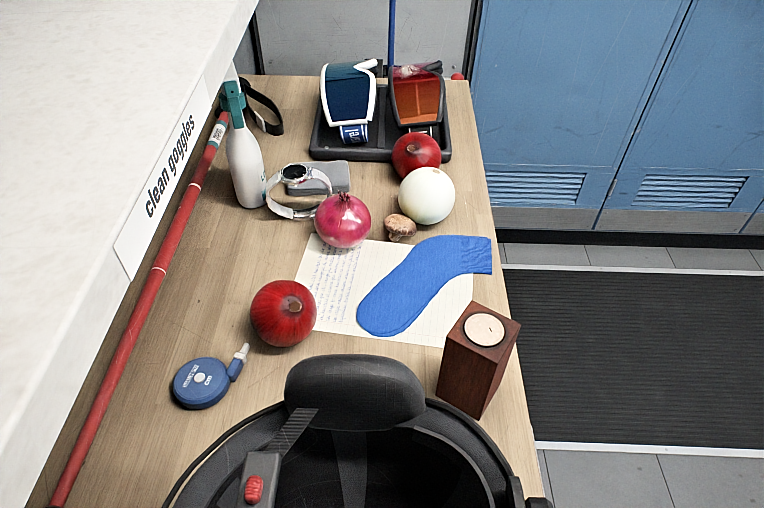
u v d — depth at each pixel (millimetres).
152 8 283
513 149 1601
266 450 365
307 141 928
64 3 285
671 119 1515
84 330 151
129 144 199
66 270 155
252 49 1437
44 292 150
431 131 872
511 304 1763
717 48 1364
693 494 1355
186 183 844
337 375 356
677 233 1910
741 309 1763
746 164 1623
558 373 1586
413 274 711
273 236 764
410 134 813
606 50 1373
